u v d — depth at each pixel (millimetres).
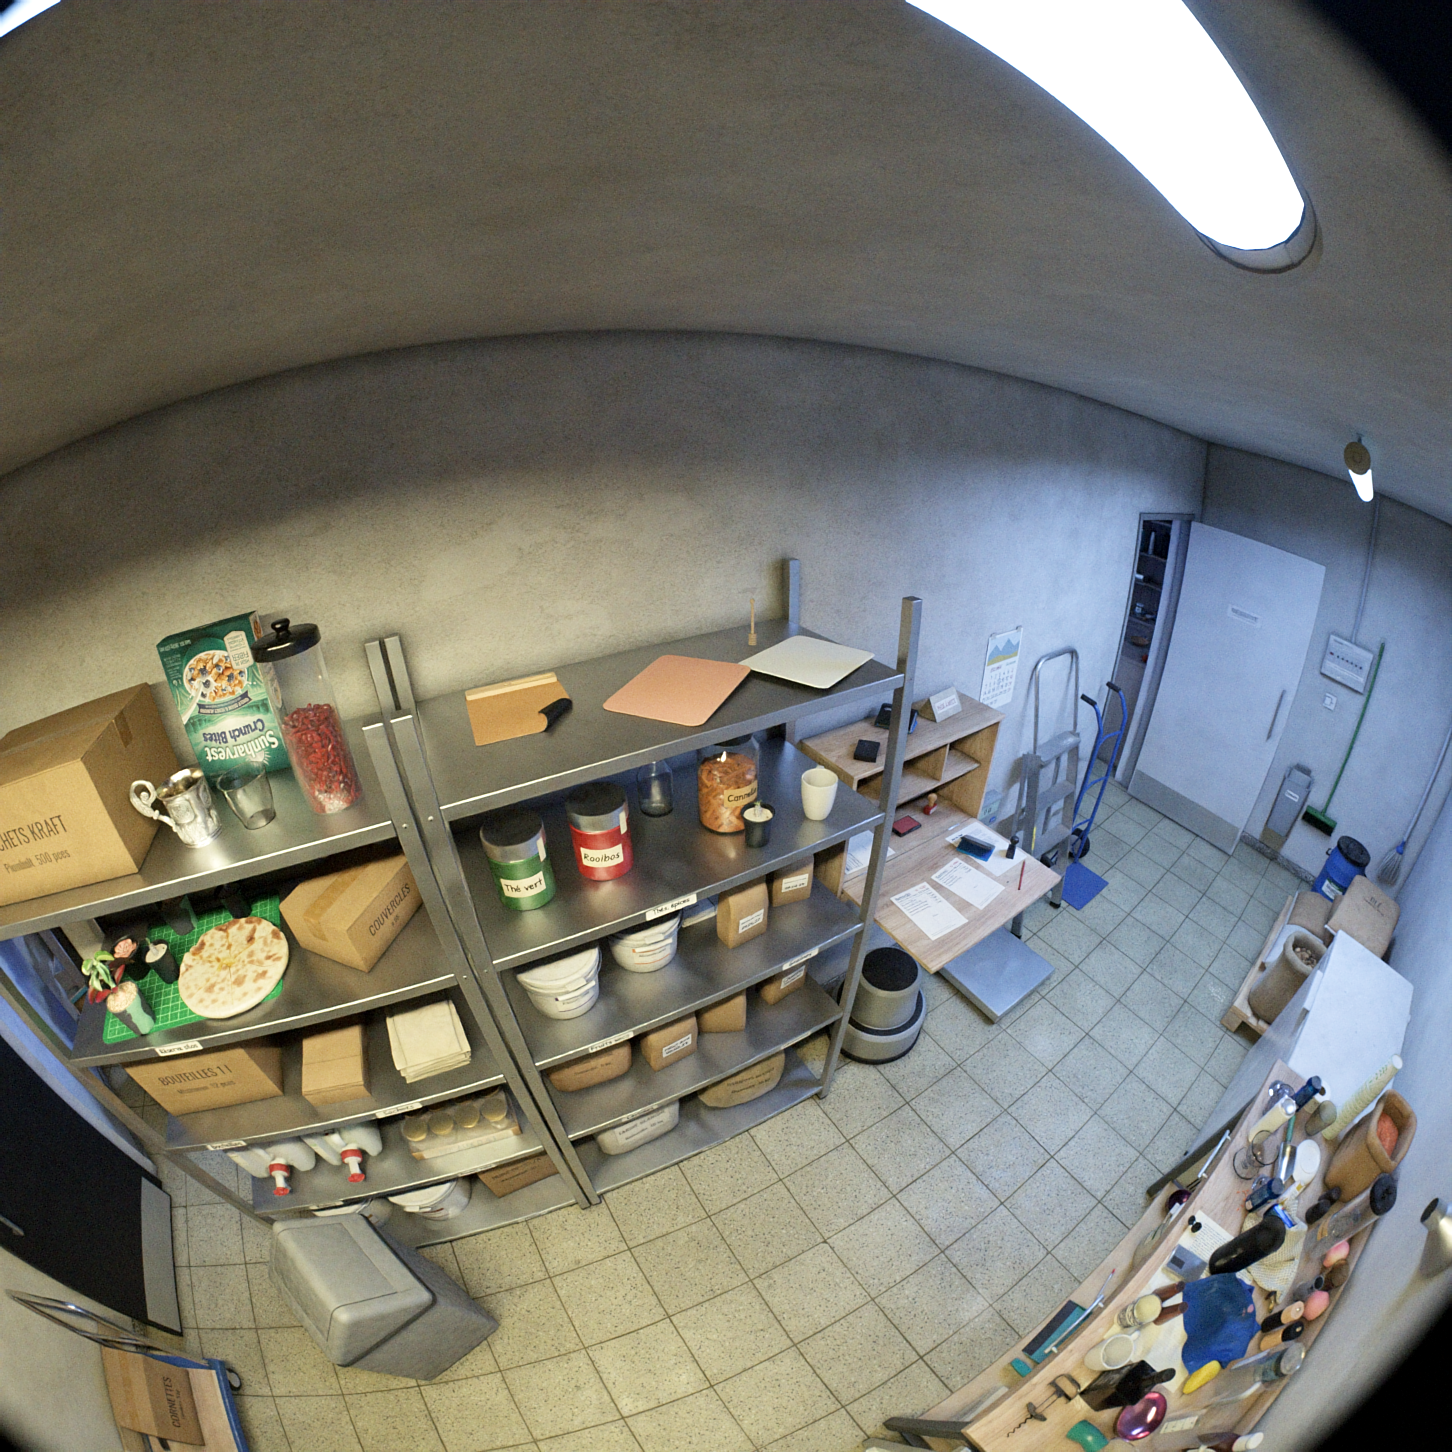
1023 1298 1136
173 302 350
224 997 894
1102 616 2448
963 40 128
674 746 1024
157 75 70
